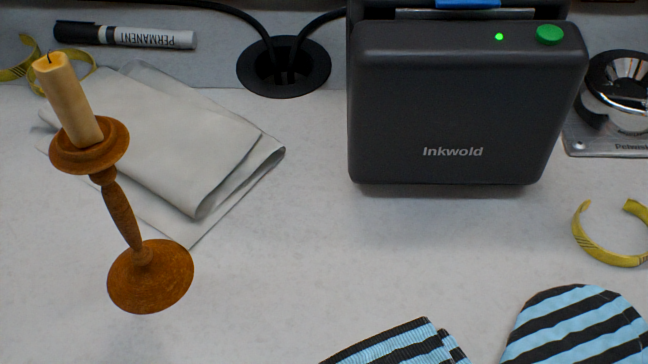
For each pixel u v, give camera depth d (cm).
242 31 58.3
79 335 38.8
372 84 37.1
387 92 37.6
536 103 38.2
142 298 39.6
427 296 40.3
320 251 42.6
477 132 40.3
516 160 42.5
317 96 52.6
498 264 41.8
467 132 40.3
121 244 43.1
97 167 29.9
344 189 46.1
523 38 36.5
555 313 38.3
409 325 37.9
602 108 47.7
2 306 40.1
